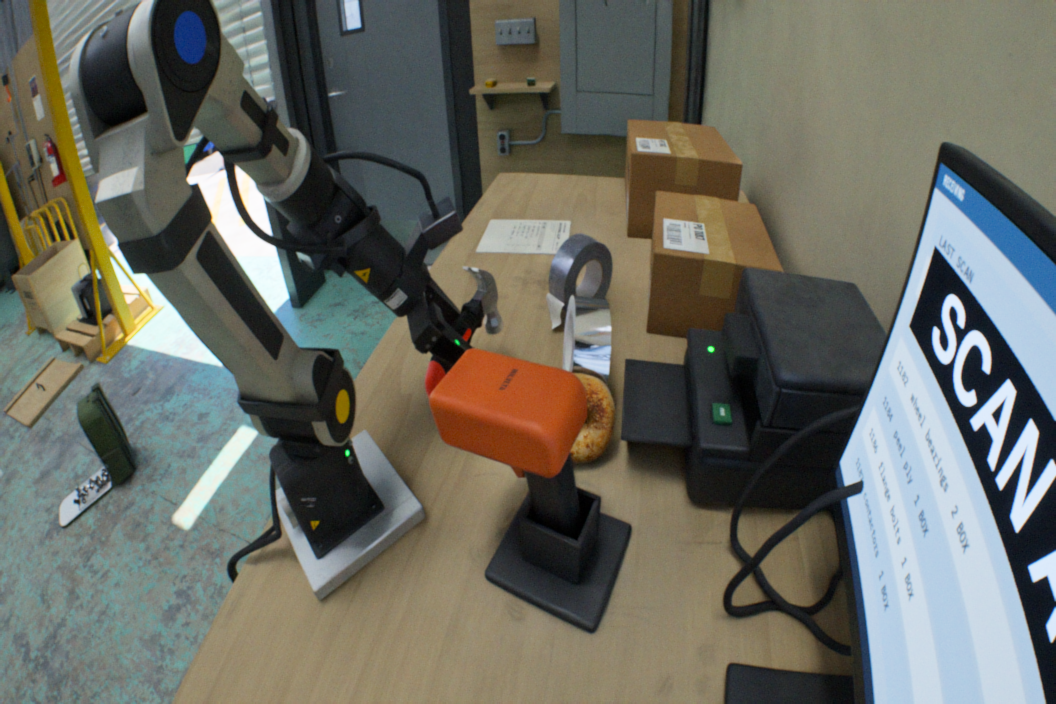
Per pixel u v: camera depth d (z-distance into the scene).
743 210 0.748
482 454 0.351
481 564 0.429
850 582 0.255
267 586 0.400
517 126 2.204
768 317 0.419
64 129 1.740
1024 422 0.114
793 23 0.769
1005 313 0.133
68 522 1.324
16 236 2.450
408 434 0.564
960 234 0.173
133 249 0.200
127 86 0.166
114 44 0.154
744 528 0.436
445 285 0.836
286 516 0.445
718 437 0.420
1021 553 0.102
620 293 0.790
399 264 0.468
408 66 2.241
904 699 0.153
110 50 0.154
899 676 0.165
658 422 0.482
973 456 0.147
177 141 0.184
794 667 0.320
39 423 1.807
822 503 0.285
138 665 0.987
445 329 0.494
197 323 0.263
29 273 2.514
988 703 0.095
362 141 2.514
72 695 0.828
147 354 2.314
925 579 0.167
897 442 0.227
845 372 0.352
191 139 2.510
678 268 0.632
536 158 2.268
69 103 2.614
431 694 0.334
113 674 0.936
